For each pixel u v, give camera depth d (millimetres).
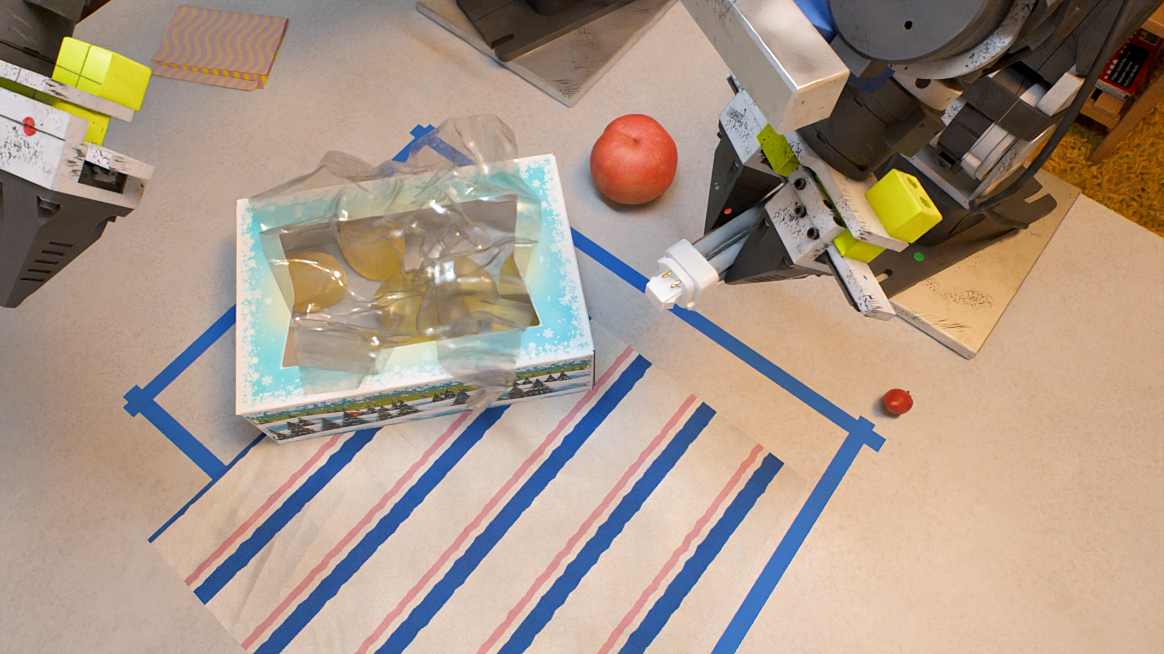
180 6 864
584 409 683
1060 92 547
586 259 746
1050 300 729
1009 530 644
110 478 660
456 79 834
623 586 623
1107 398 690
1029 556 635
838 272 405
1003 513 649
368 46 852
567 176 784
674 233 758
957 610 618
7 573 629
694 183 781
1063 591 625
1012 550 637
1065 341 712
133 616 616
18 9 330
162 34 858
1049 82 575
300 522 643
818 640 609
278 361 607
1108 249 751
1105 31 519
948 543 639
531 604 618
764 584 626
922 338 713
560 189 672
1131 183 1666
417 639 607
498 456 667
